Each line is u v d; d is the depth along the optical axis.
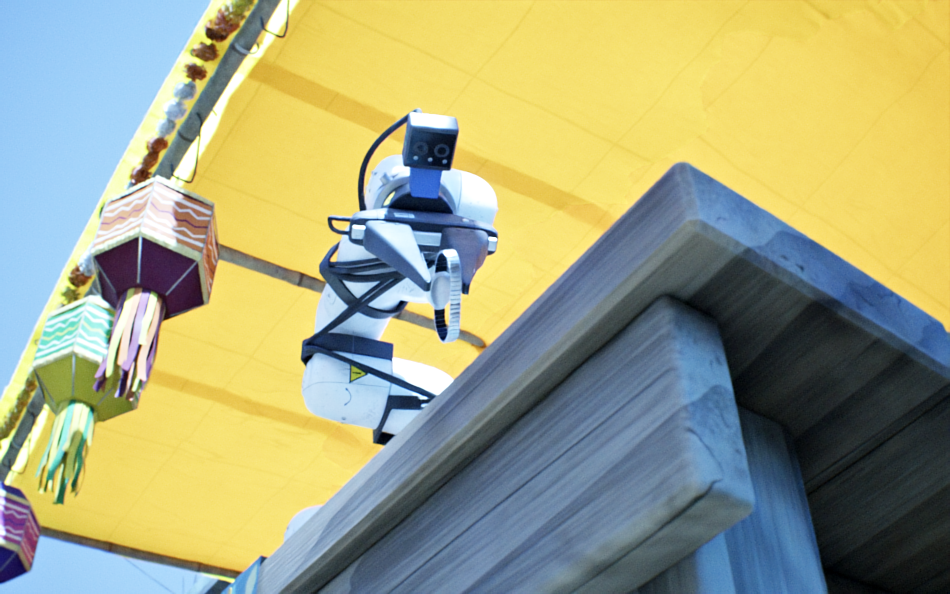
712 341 0.357
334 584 0.488
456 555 0.404
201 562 3.374
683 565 0.335
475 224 0.920
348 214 2.253
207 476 2.976
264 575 0.539
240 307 2.439
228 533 3.250
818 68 2.066
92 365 1.752
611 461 0.344
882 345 0.383
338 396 1.124
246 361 2.586
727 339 0.379
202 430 2.780
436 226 0.911
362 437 2.844
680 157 2.220
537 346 0.394
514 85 2.039
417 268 0.806
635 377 0.352
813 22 1.999
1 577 2.203
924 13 2.022
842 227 2.363
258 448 2.860
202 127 1.954
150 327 1.517
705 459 0.314
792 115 2.147
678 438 0.320
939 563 0.503
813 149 2.210
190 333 2.491
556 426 0.382
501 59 1.994
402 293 1.093
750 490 0.318
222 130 2.056
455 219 0.926
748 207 0.370
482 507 0.403
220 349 2.542
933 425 0.419
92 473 2.927
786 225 0.381
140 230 1.545
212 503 3.104
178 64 1.919
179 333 2.485
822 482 0.445
